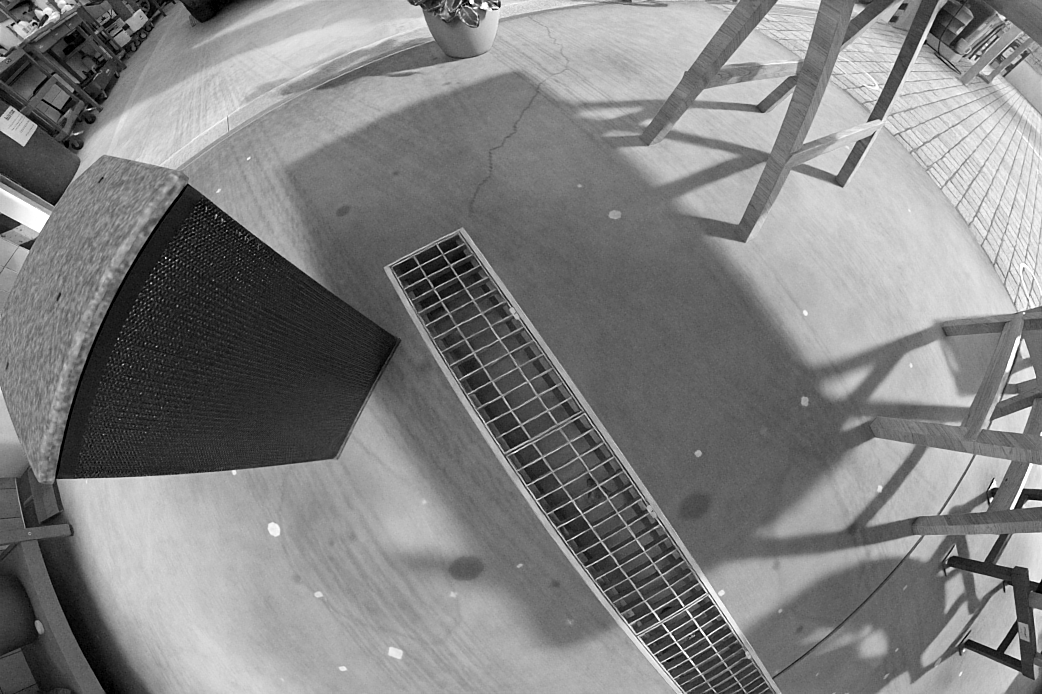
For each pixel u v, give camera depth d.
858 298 0.717
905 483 0.585
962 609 0.433
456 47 0.907
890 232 0.775
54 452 0.129
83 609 0.467
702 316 0.709
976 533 0.347
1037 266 0.768
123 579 0.530
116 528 0.575
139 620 0.494
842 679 0.441
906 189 0.832
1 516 0.440
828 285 0.727
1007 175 0.963
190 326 0.249
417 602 0.569
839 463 0.615
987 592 0.428
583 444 0.797
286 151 0.876
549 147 0.836
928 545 0.527
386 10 1.154
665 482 0.625
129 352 0.192
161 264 0.198
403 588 0.577
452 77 0.938
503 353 0.856
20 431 0.122
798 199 0.796
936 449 0.600
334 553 0.594
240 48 1.191
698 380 0.675
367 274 0.749
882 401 0.646
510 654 0.536
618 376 0.681
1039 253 0.795
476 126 0.864
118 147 1.043
